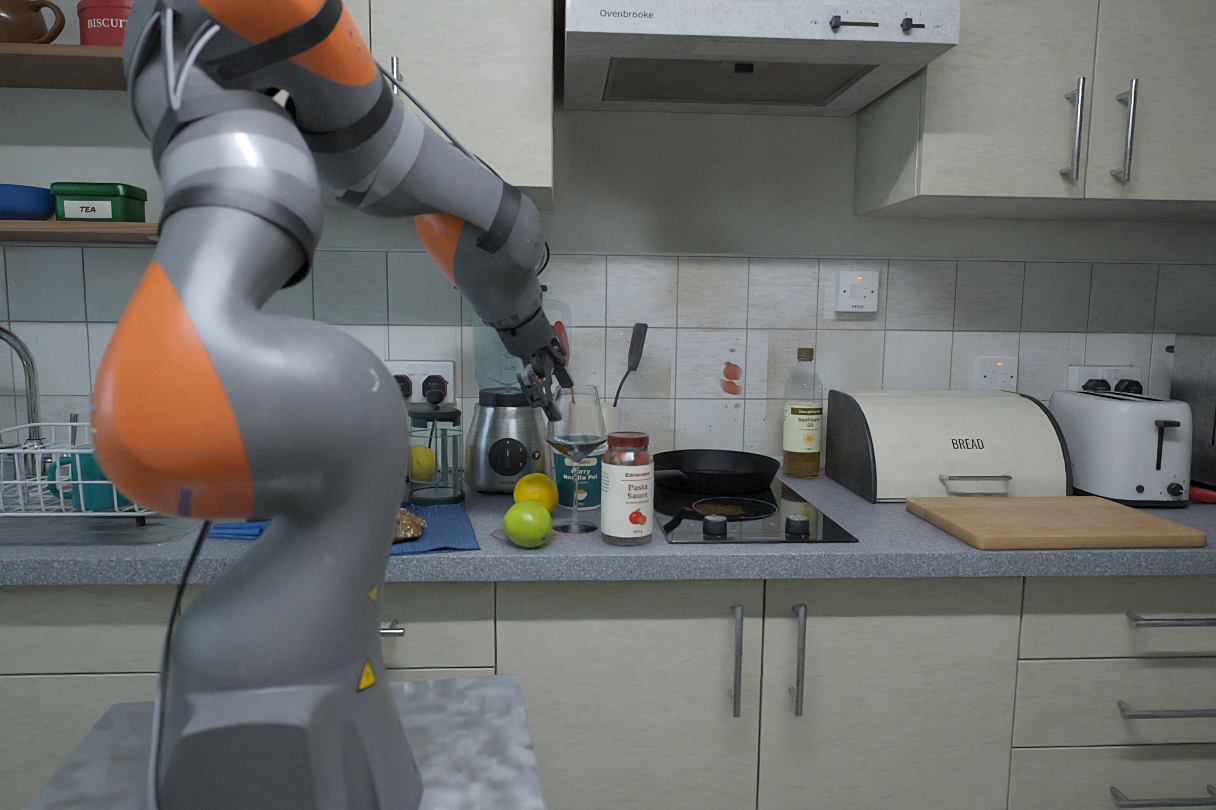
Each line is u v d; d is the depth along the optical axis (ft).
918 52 4.202
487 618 3.898
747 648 3.995
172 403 1.957
